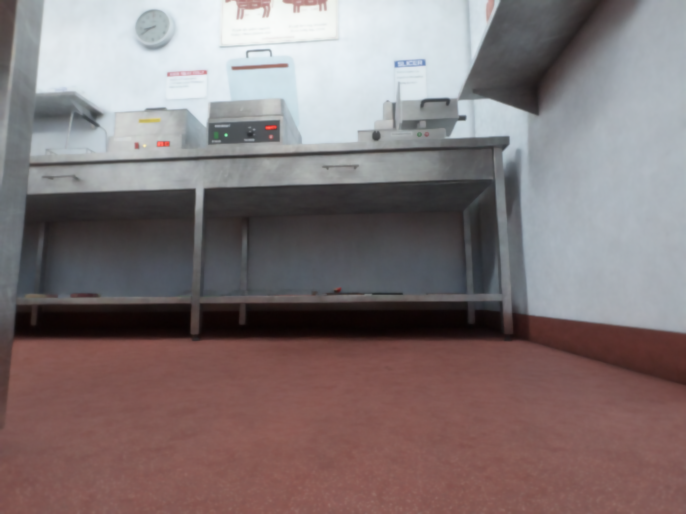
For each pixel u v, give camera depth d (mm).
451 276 2305
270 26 2596
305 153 1733
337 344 1522
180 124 1928
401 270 2334
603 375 891
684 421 563
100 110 2596
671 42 815
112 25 2708
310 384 824
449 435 514
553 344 1372
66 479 397
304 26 2574
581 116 1171
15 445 492
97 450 473
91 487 380
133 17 2702
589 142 1130
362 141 1774
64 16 2750
